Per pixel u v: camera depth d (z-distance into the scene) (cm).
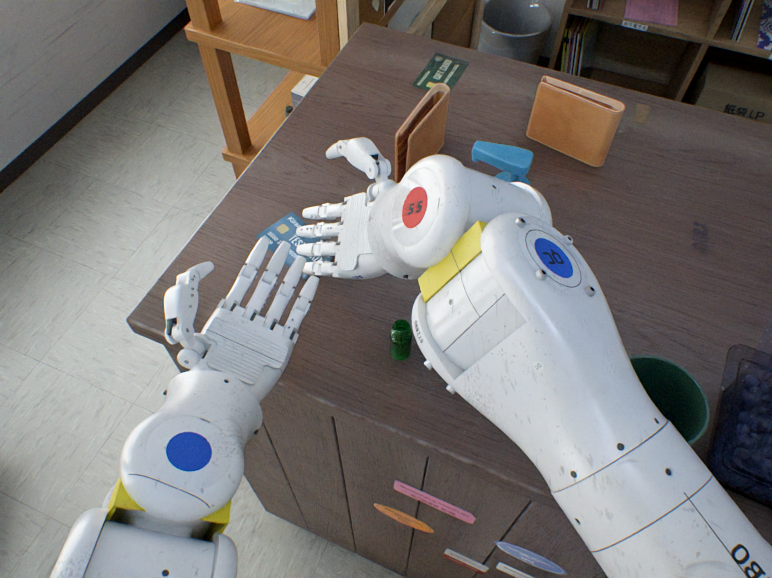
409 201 40.3
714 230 69.5
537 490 52.4
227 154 133.5
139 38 227.2
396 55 88.3
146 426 38.2
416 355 59.8
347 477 80.6
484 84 84.6
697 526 29.7
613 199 72.1
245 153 133.6
